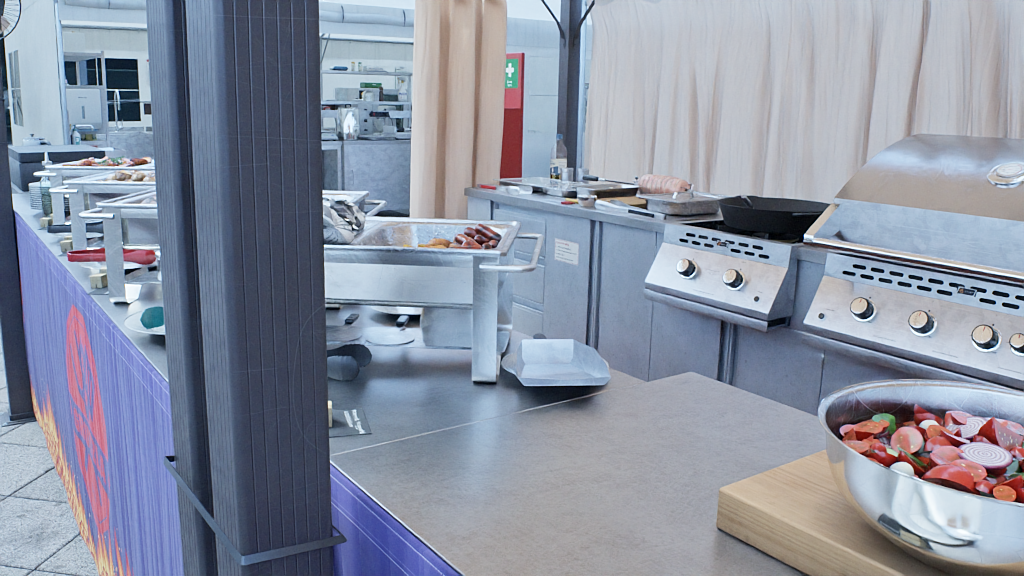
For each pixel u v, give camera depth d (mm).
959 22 3109
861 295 2587
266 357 741
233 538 778
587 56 8978
